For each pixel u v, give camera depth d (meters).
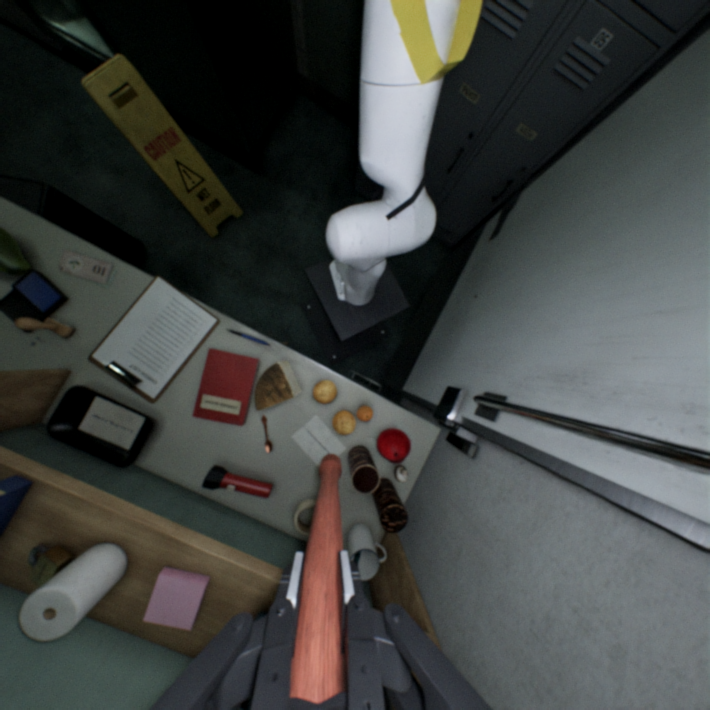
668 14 0.465
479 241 0.964
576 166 0.580
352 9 0.921
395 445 0.567
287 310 1.315
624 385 0.270
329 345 1.323
